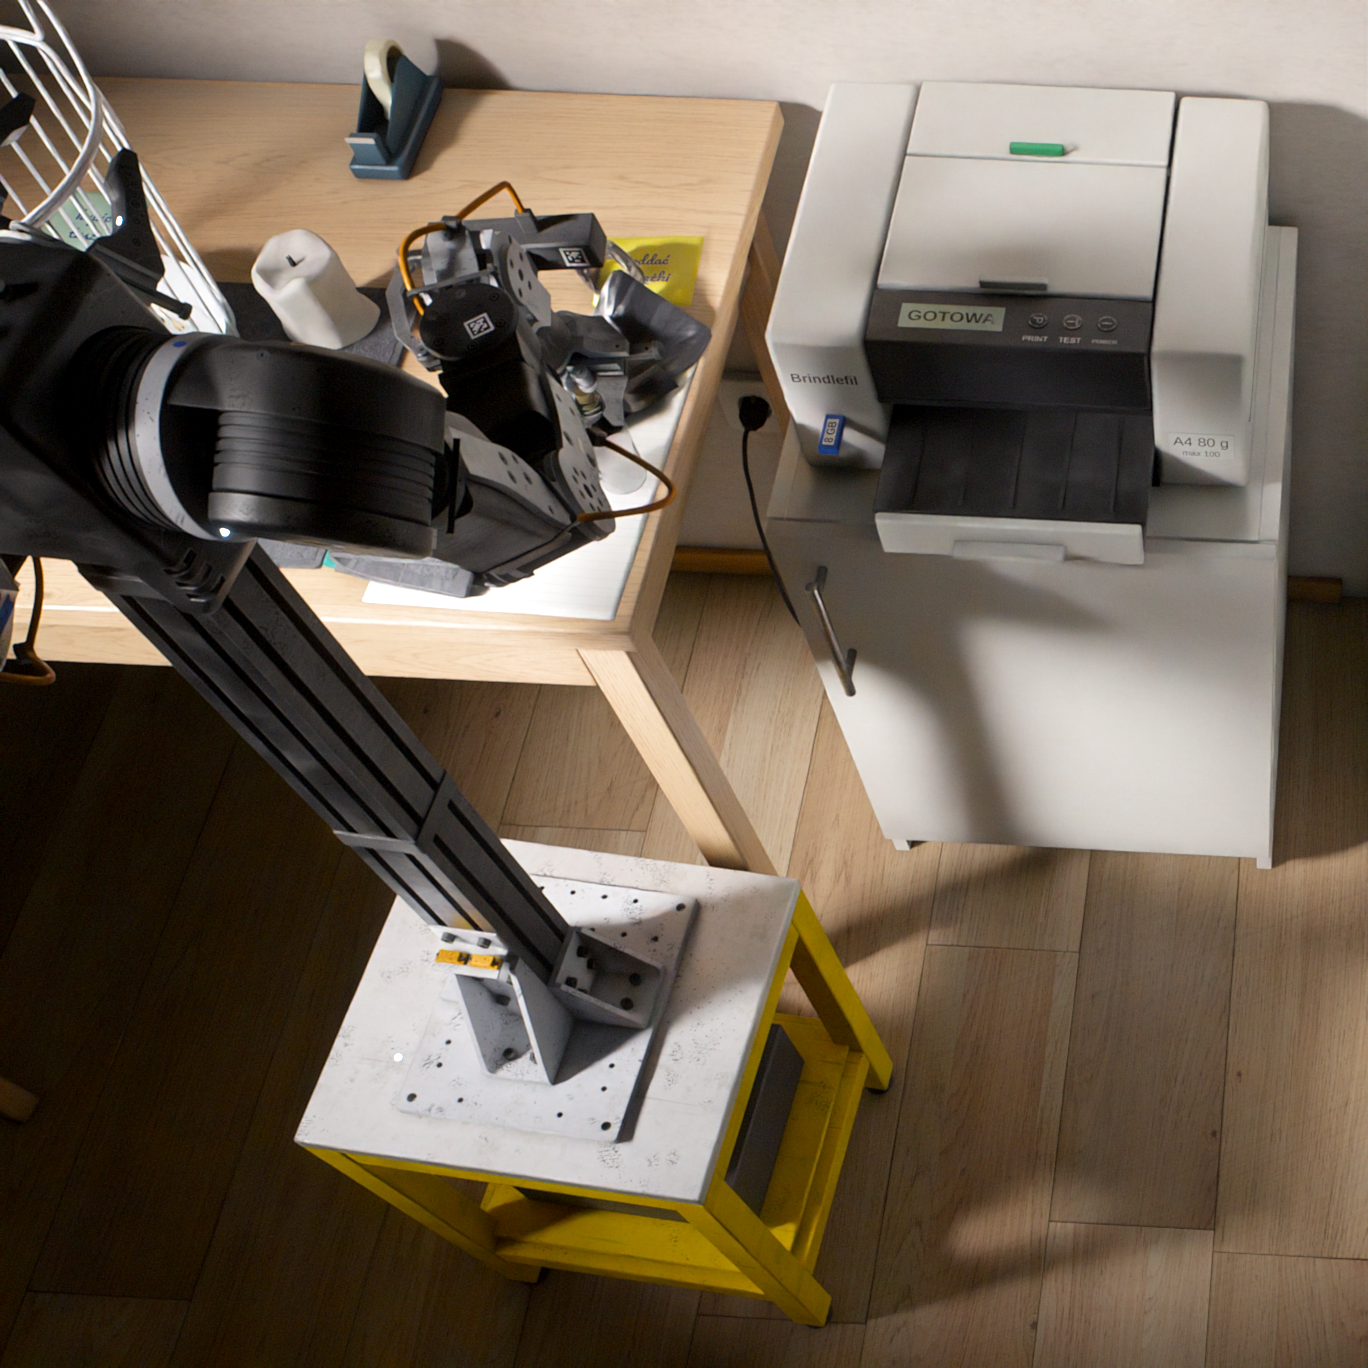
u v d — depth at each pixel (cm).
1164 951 201.7
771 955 148.1
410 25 155.1
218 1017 195.7
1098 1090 193.6
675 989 146.5
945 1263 184.3
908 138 150.5
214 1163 187.8
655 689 145.1
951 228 144.5
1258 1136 191.5
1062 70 156.5
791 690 217.5
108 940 199.9
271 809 208.3
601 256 118.7
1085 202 146.2
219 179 152.7
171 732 213.1
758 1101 165.7
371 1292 181.6
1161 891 205.3
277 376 77.1
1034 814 193.7
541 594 132.1
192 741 212.5
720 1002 146.0
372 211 151.0
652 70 158.4
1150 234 144.6
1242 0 149.3
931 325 139.6
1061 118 151.1
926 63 156.5
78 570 90.3
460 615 131.1
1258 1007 198.6
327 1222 185.0
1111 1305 182.5
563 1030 141.8
